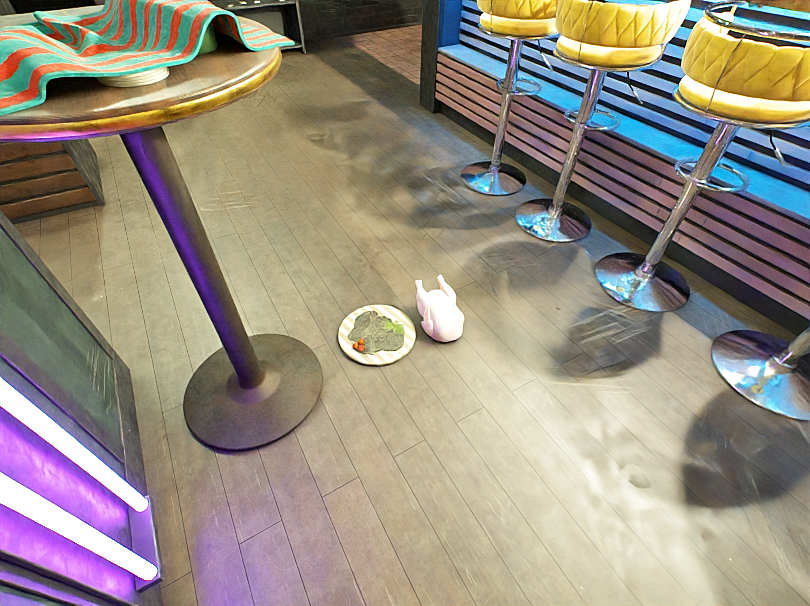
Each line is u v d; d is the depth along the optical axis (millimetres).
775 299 1635
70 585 735
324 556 1119
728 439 1357
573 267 1937
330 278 1878
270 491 1234
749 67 1121
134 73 596
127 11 719
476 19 2683
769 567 1115
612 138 1975
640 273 1813
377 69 3840
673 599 1063
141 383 1492
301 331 1661
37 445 772
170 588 1073
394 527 1168
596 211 2248
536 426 1381
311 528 1166
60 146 2025
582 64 1548
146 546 972
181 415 1405
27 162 2003
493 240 2077
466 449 1325
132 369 1533
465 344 1618
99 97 579
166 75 637
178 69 662
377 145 2791
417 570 1098
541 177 2503
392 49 4259
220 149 2734
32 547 658
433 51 2893
